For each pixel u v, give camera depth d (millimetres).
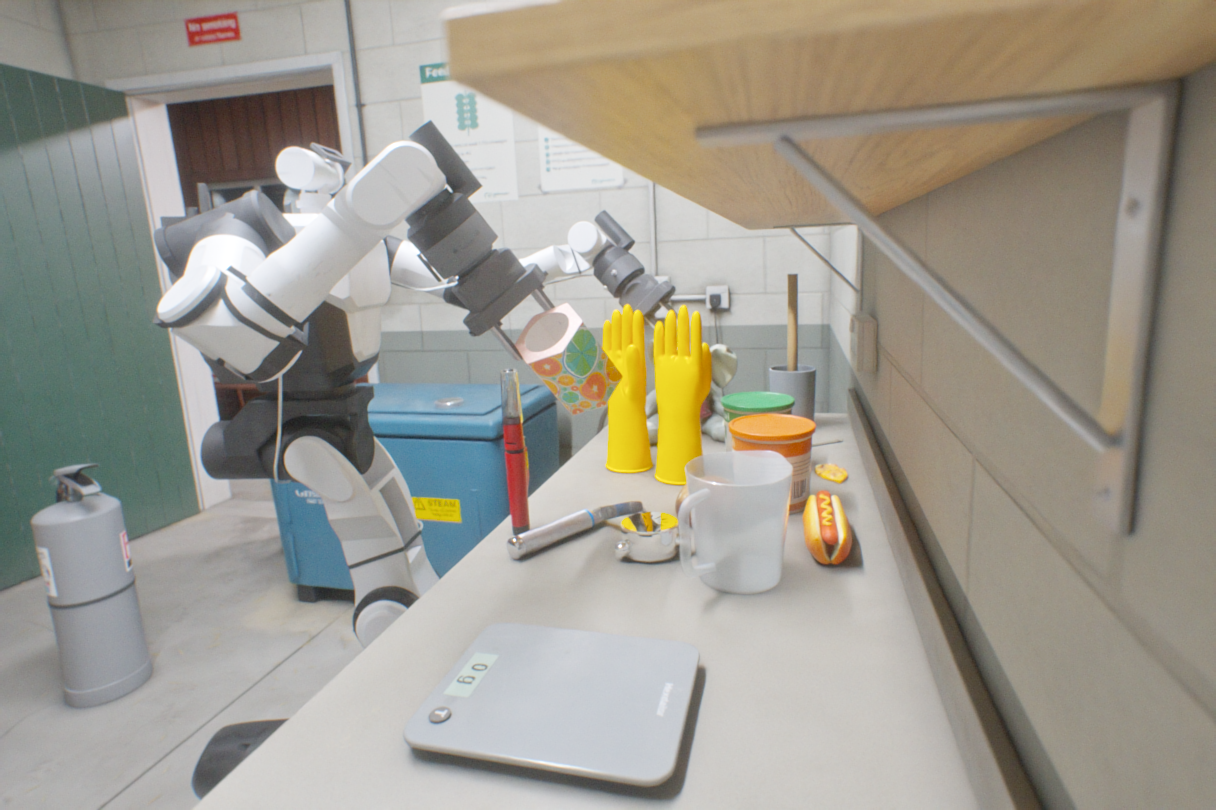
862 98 240
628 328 1132
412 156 706
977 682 472
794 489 932
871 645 619
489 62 190
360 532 1189
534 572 797
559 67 186
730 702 549
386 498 1284
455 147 2795
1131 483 266
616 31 180
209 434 1172
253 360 722
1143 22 173
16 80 2781
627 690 543
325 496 1157
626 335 1135
